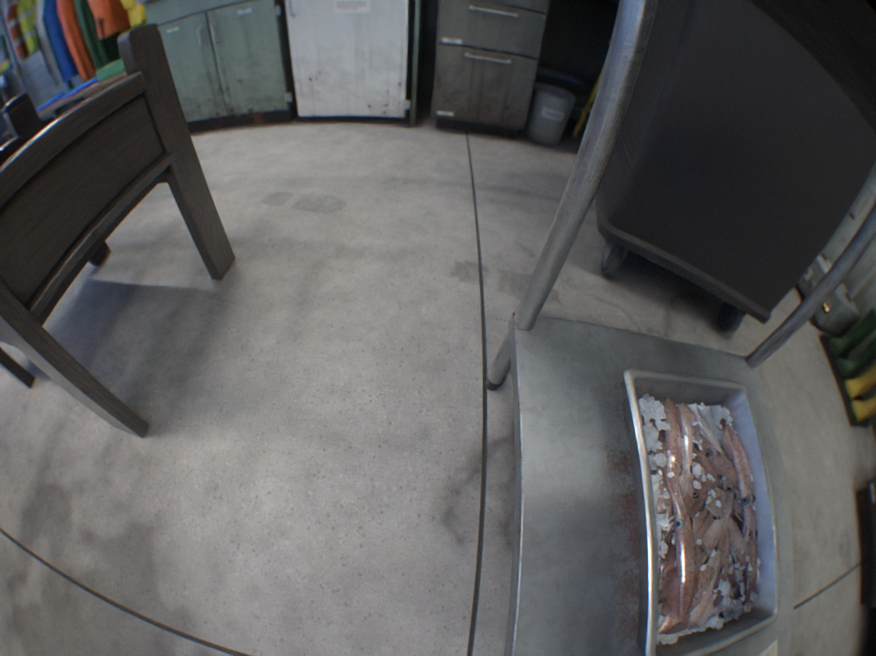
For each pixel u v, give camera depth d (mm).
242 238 1083
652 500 383
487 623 552
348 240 1061
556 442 494
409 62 1386
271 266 1009
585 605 372
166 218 1178
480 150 1404
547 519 438
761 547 339
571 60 1419
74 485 666
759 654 256
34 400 781
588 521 432
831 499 541
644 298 961
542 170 1337
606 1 1026
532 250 1049
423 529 650
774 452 451
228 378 820
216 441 739
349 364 837
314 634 547
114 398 626
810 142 301
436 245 1049
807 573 448
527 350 577
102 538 610
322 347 862
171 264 1035
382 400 791
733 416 480
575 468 473
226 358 848
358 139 1445
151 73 484
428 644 537
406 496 684
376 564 617
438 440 743
